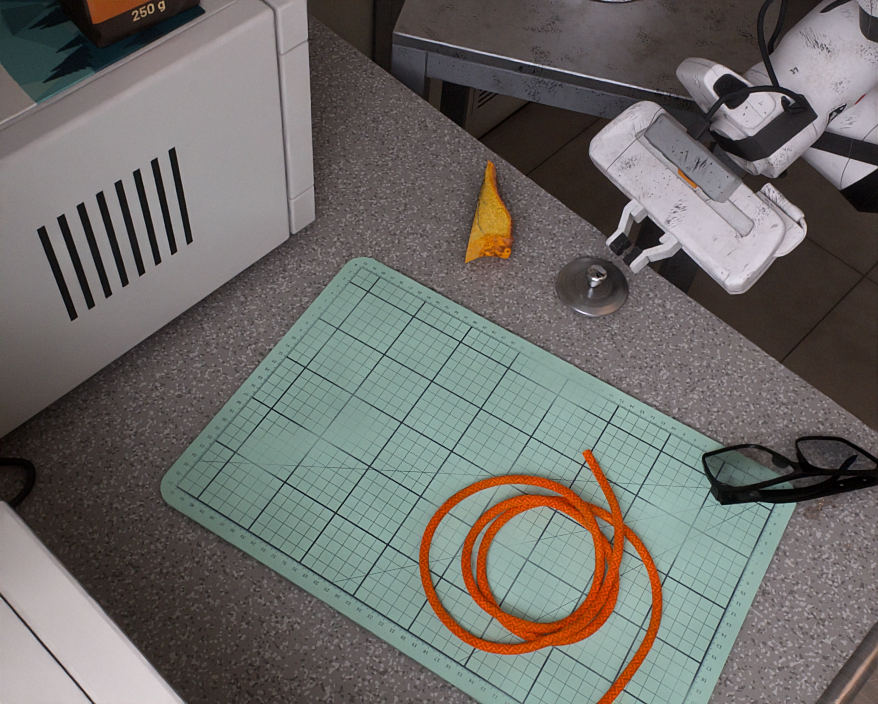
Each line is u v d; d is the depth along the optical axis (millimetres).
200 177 836
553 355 956
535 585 836
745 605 841
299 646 800
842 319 2166
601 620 816
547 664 803
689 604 837
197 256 900
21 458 860
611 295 994
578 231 1044
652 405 940
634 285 1012
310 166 943
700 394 950
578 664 804
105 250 806
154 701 582
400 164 1075
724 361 971
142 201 802
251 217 923
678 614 832
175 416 898
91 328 854
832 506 898
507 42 1159
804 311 2171
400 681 791
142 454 877
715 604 839
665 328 987
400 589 826
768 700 805
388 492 870
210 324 952
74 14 733
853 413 2045
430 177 1068
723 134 961
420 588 827
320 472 875
